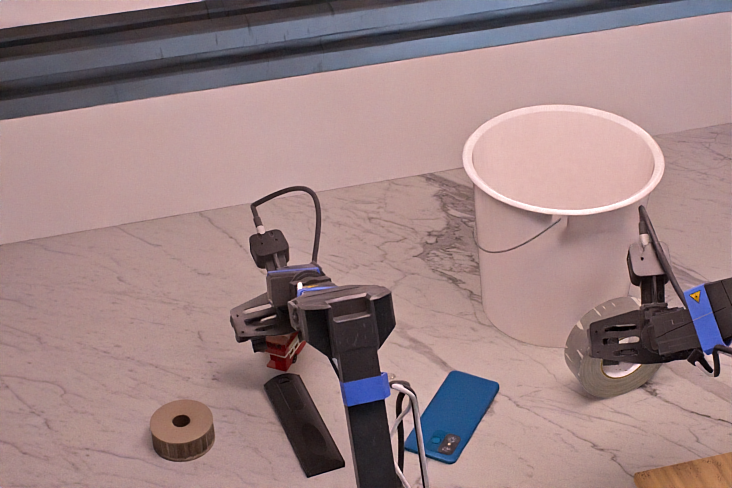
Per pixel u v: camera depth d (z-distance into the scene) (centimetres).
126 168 221.7
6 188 218.1
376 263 217.8
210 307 209.8
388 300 144.7
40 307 210.7
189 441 181.9
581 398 192.1
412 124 231.1
